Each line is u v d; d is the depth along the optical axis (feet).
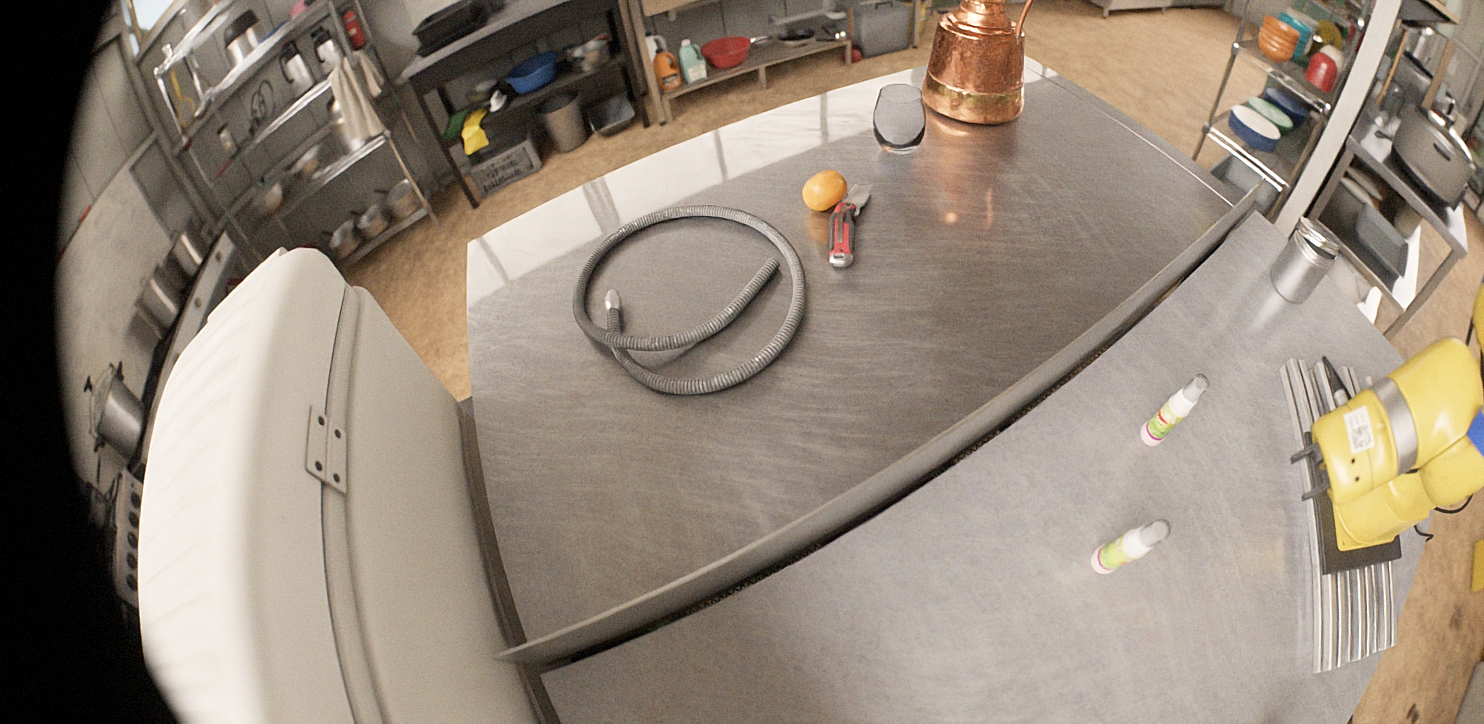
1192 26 13.727
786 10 10.030
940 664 1.120
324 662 0.374
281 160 4.867
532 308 1.962
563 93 7.922
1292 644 0.927
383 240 6.292
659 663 1.106
